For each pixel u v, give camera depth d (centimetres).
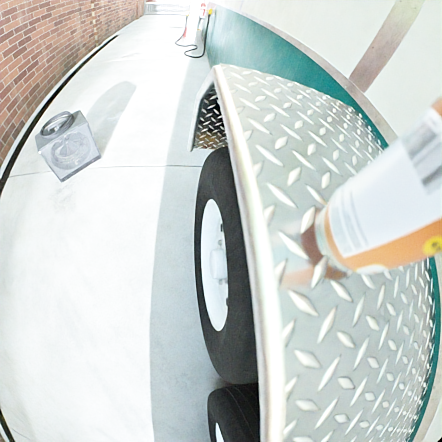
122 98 125.7
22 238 69.9
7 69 54.0
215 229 66.9
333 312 9.0
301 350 7.9
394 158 5.3
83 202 85.7
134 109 121.0
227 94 16.5
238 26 78.1
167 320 71.5
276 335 8.3
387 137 20.2
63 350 54.6
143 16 347.8
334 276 10.0
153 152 106.0
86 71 144.4
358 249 7.7
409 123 15.2
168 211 92.3
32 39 61.9
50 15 62.0
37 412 30.6
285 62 45.5
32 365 44.8
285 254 10.1
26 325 53.2
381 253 6.5
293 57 40.8
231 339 25.5
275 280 9.5
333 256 10.2
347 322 8.8
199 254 72.0
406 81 12.6
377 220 6.3
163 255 83.0
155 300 74.2
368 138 20.5
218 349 34.2
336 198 9.6
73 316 63.0
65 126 68.4
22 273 63.1
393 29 8.9
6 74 55.7
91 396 47.8
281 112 16.5
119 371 57.4
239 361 22.8
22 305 56.7
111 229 83.2
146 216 89.1
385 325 9.0
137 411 49.6
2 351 40.1
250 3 56.2
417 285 11.2
